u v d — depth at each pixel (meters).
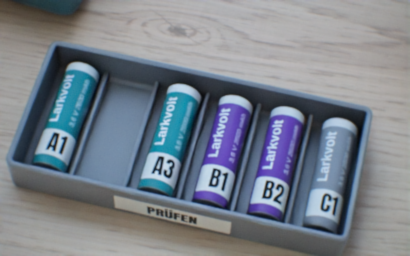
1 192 0.531
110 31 0.584
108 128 0.548
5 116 0.554
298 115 0.533
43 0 0.569
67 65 0.564
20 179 0.521
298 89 0.565
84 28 0.584
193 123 0.540
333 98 0.563
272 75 0.570
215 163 0.516
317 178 0.516
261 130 0.548
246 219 0.497
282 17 0.590
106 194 0.511
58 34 0.582
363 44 0.582
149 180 0.511
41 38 0.580
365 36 0.584
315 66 0.573
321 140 0.530
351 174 0.535
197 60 0.574
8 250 0.514
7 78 0.566
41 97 0.544
